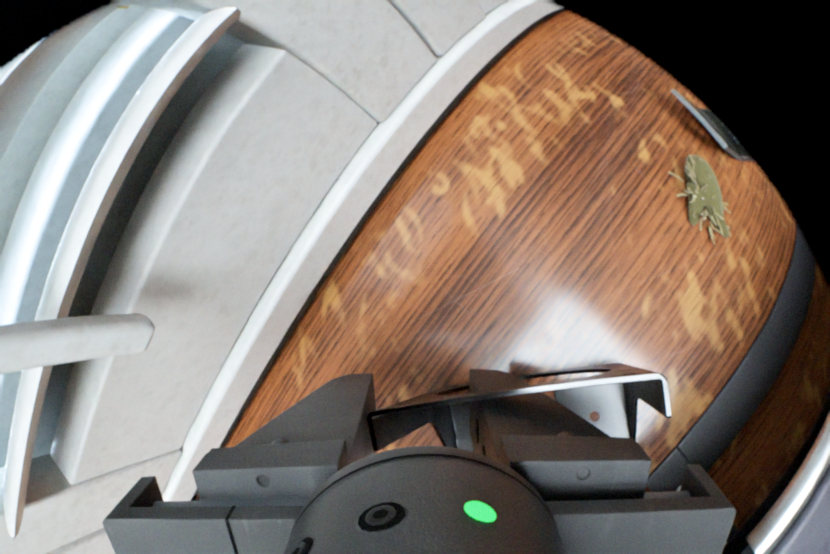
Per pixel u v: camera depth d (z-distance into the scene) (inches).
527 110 6.54
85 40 3.13
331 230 8.05
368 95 5.52
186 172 5.03
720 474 7.06
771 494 3.73
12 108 2.09
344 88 5.11
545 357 8.30
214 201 5.65
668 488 7.58
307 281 8.93
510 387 5.80
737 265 5.52
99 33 3.17
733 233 5.26
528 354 8.44
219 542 4.02
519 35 7.21
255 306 8.88
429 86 5.92
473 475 2.92
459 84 6.23
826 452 2.76
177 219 5.43
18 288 5.79
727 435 6.65
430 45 4.98
